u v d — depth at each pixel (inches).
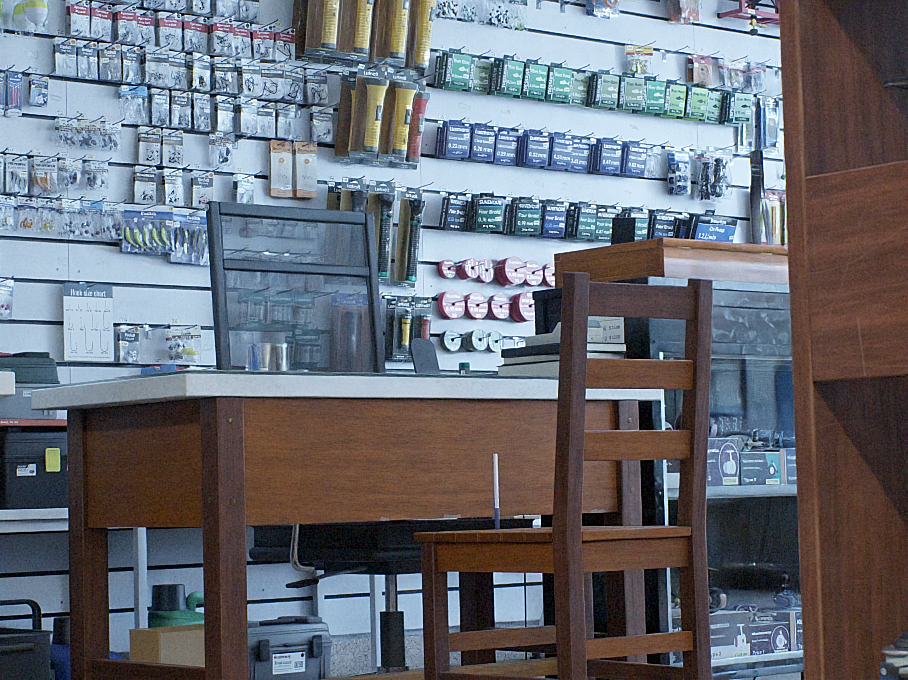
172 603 221.77
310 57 249.54
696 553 158.84
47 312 225.72
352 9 249.03
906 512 63.99
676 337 190.58
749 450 200.07
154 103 234.69
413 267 254.13
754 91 298.63
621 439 155.04
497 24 267.94
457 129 259.39
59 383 213.67
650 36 286.28
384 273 249.17
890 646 59.13
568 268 199.68
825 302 61.37
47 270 226.07
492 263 264.13
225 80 240.39
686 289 158.44
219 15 241.79
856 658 62.08
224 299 194.57
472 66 262.61
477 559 158.97
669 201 286.32
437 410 170.76
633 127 283.01
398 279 254.60
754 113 298.31
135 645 175.28
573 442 151.72
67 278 227.53
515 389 175.22
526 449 176.46
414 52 258.42
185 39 238.01
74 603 171.88
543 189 271.98
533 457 176.88
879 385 63.62
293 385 161.15
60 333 226.52
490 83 265.46
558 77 270.43
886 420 63.71
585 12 278.93
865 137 64.03
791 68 62.58
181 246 235.40
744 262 196.81
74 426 172.58
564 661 151.46
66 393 168.20
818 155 62.61
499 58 266.91
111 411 169.17
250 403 159.42
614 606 182.55
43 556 223.36
